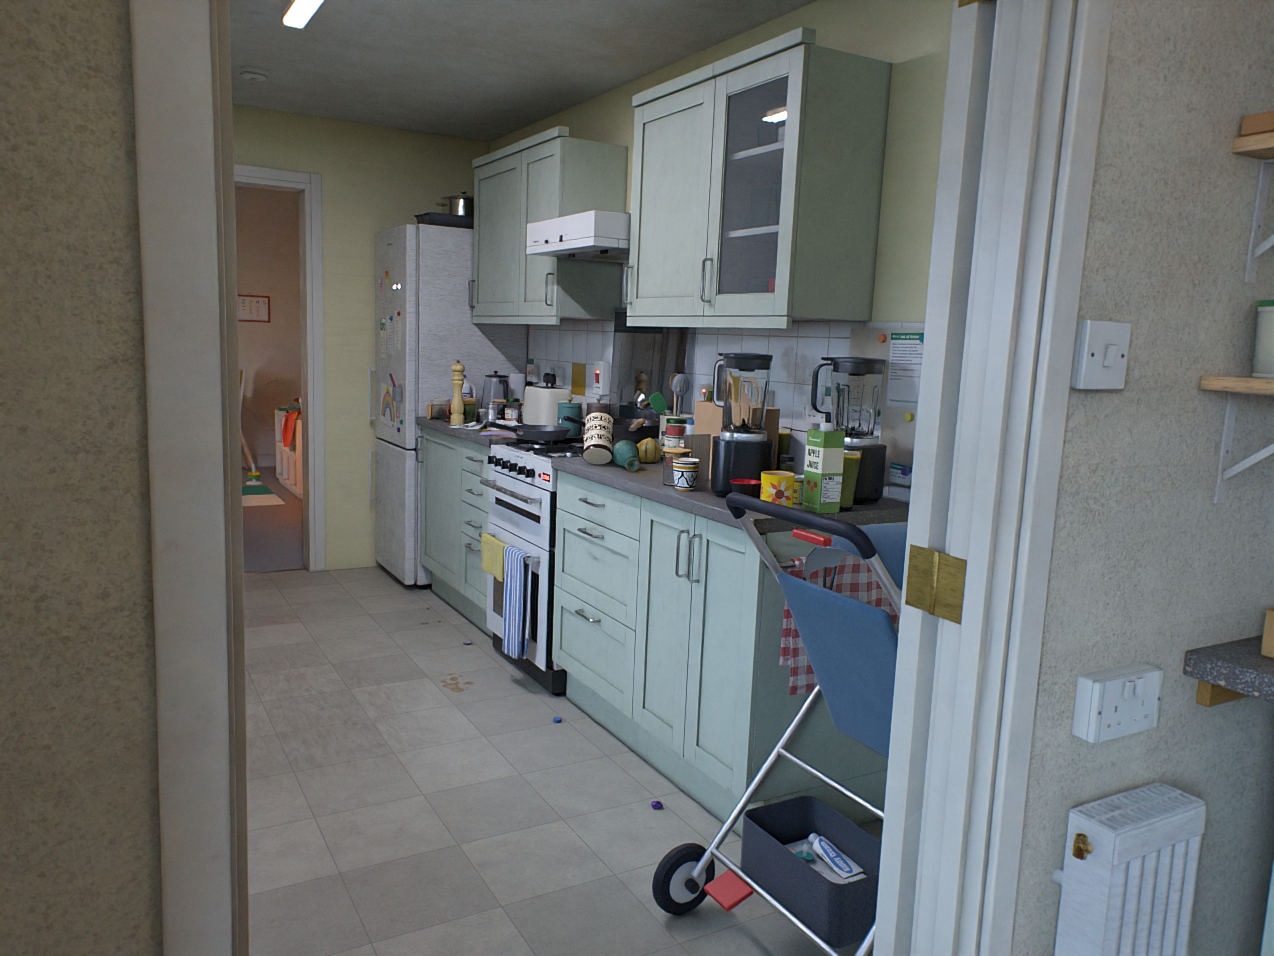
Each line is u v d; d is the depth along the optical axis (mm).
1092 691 1297
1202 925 1582
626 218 3399
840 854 2139
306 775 2872
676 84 3085
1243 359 1399
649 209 3299
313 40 3612
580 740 3191
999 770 1252
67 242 665
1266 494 1485
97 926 741
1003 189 1205
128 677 725
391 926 2167
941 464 1333
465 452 4238
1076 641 1305
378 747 3080
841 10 2883
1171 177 1254
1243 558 1481
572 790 2840
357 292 5139
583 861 2461
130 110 672
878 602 2535
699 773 2782
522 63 3787
